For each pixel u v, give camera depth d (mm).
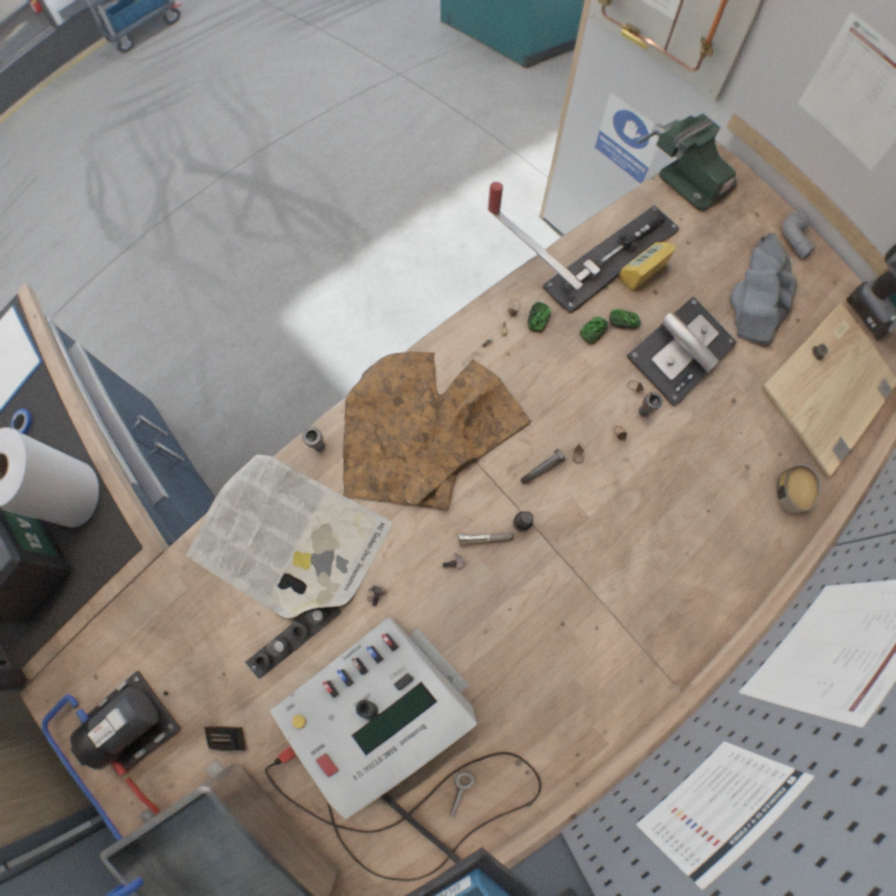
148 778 804
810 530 907
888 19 516
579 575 895
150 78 2378
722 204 1069
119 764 767
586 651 867
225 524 912
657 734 773
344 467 933
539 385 967
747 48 846
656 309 1003
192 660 859
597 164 1589
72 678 842
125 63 2444
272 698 848
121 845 639
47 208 2165
